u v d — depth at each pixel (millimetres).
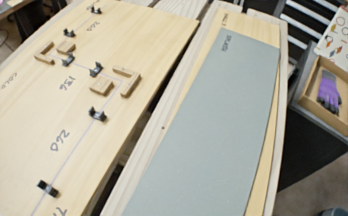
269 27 598
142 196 316
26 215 285
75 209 299
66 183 321
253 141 376
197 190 324
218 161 353
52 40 518
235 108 415
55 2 1886
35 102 406
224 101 423
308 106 756
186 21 578
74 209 299
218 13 620
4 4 1271
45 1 2768
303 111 766
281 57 535
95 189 320
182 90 453
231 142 373
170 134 378
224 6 665
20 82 435
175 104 432
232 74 466
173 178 334
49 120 384
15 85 429
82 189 318
